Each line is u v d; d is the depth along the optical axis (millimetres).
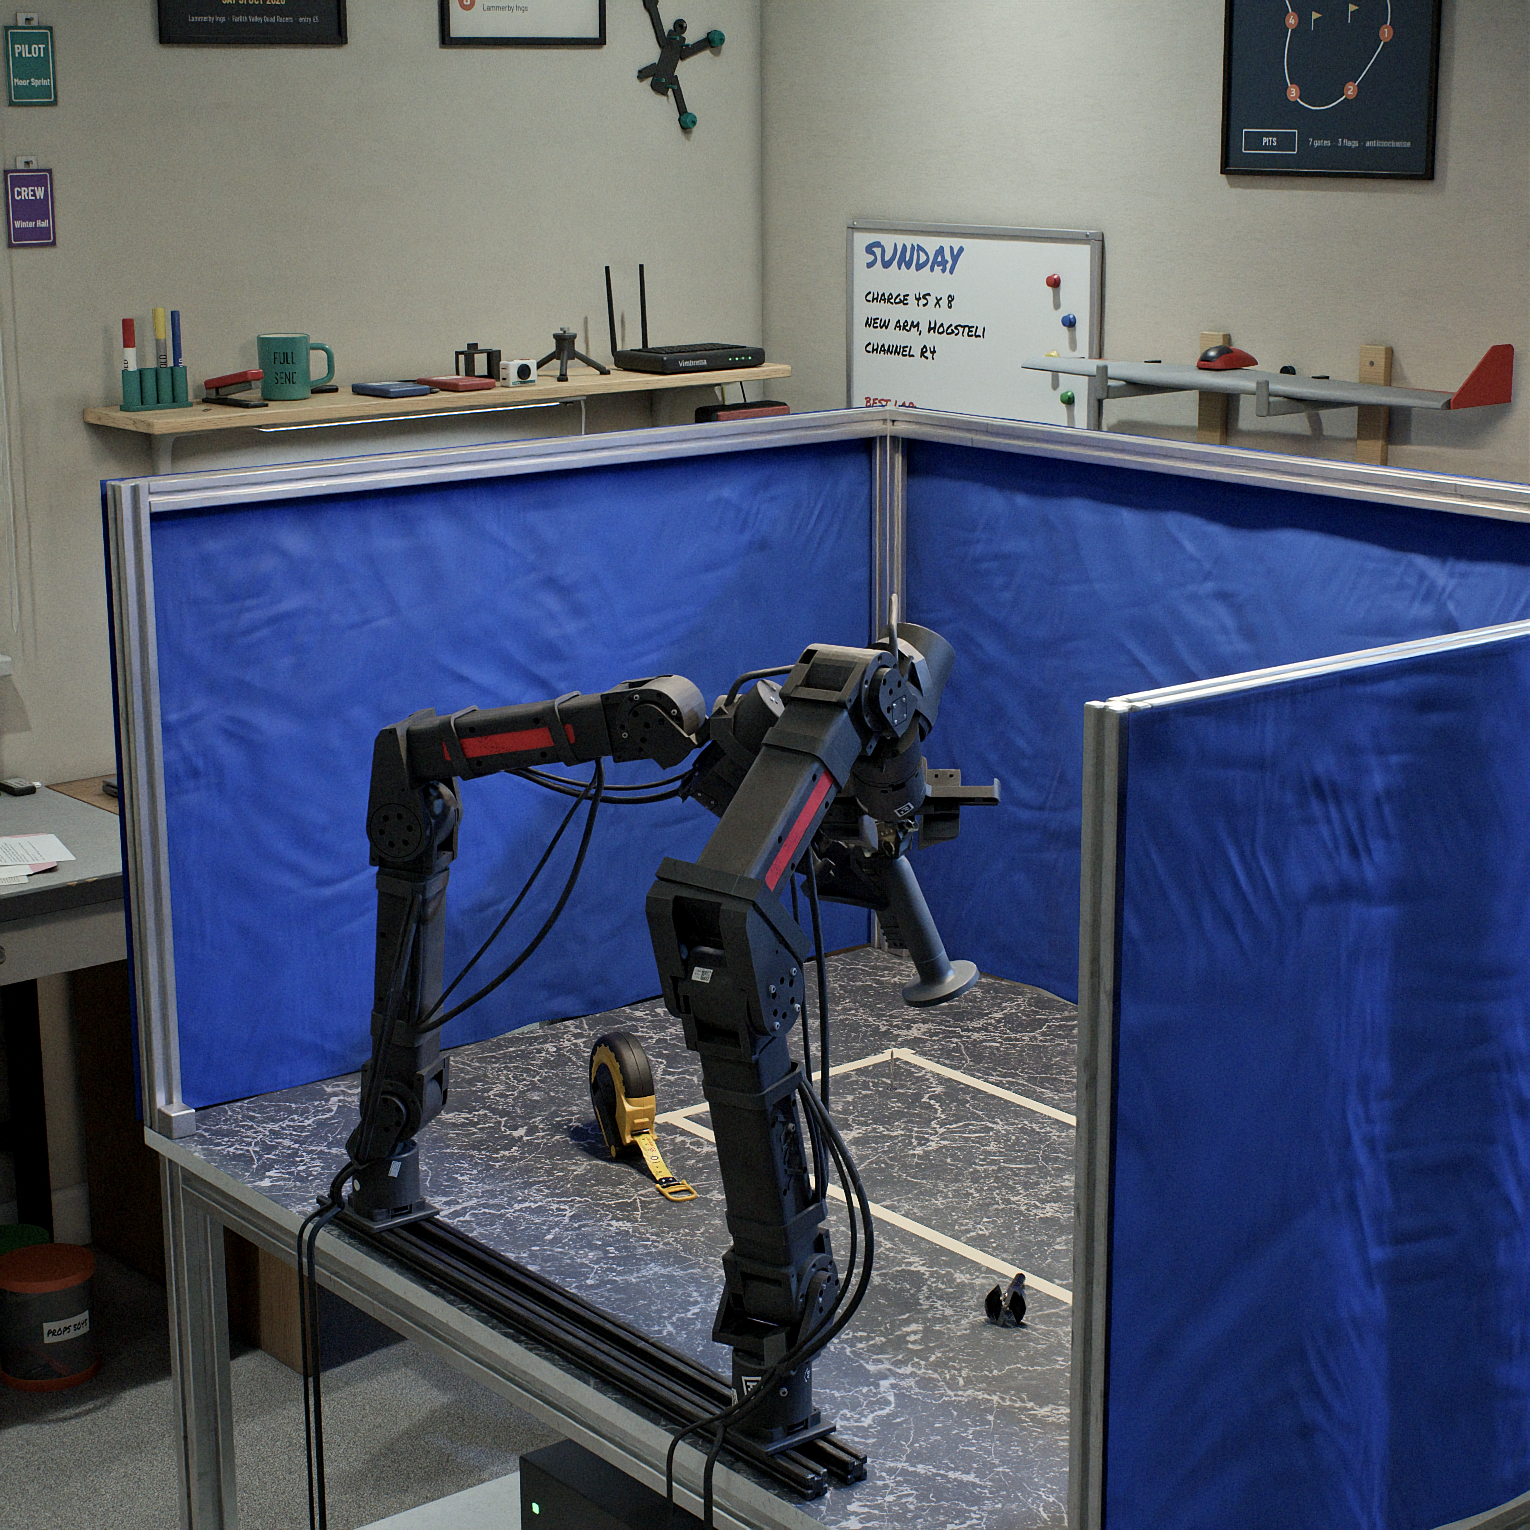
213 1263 2948
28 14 4157
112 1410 3987
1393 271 4074
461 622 3070
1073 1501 1893
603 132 4844
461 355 4739
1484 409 3993
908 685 2214
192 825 2915
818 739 2113
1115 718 1754
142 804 2833
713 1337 2208
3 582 4289
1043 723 3280
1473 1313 2076
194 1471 2984
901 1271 2561
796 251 5036
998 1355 2392
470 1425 3937
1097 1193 1830
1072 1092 3009
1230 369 4102
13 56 4152
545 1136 2893
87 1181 4557
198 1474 2982
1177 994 1817
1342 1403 1997
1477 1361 2089
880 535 3394
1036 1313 2472
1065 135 4511
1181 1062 1831
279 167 4464
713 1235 2643
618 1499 2761
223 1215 2841
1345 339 4157
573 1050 3148
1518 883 2017
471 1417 3960
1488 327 3967
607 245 4889
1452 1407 2086
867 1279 2097
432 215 4657
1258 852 1841
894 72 4781
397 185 4605
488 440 4802
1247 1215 1900
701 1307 2488
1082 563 3182
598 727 2452
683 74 4929
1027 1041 3169
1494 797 1982
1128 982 1788
